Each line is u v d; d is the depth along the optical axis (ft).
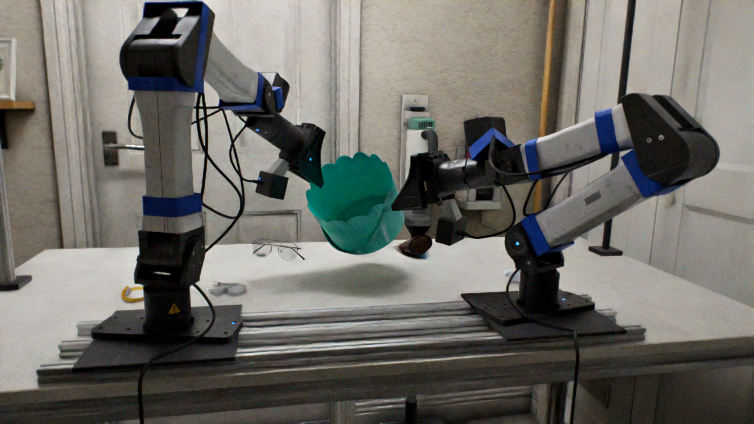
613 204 2.417
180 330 2.444
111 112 5.349
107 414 2.266
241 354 2.350
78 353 2.433
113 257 4.054
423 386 2.542
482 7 5.709
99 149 5.390
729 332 2.877
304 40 5.622
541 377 2.664
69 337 2.641
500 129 2.988
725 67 3.971
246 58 5.542
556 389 5.267
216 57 2.629
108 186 5.475
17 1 4.773
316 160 3.615
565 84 5.870
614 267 4.072
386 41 5.556
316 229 6.043
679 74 4.357
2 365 2.344
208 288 3.315
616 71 5.170
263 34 5.533
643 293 3.485
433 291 3.436
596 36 5.403
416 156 3.103
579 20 5.606
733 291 3.946
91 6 5.133
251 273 3.732
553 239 2.667
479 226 6.197
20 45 4.843
